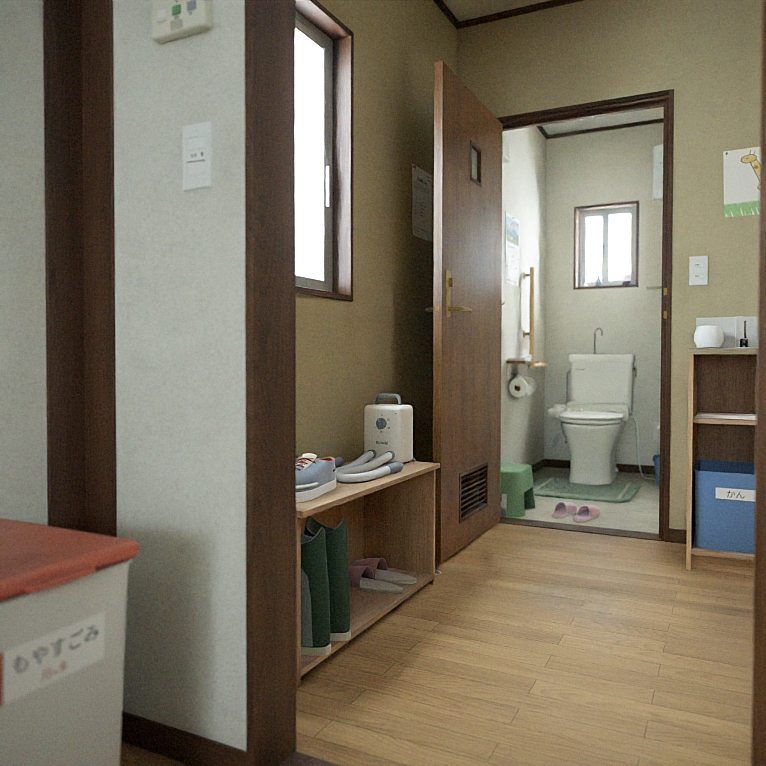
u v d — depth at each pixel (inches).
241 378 48.17
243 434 48.19
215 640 49.70
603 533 118.94
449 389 102.78
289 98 50.82
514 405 166.92
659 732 55.41
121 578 40.96
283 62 50.09
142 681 53.09
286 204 50.64
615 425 162.37
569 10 119.52
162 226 51.25
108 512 53.91
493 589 90.00
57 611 37.07
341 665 67.45
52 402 52.29
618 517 131.67
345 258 93.62
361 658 69.05
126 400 53.28
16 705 35.12
